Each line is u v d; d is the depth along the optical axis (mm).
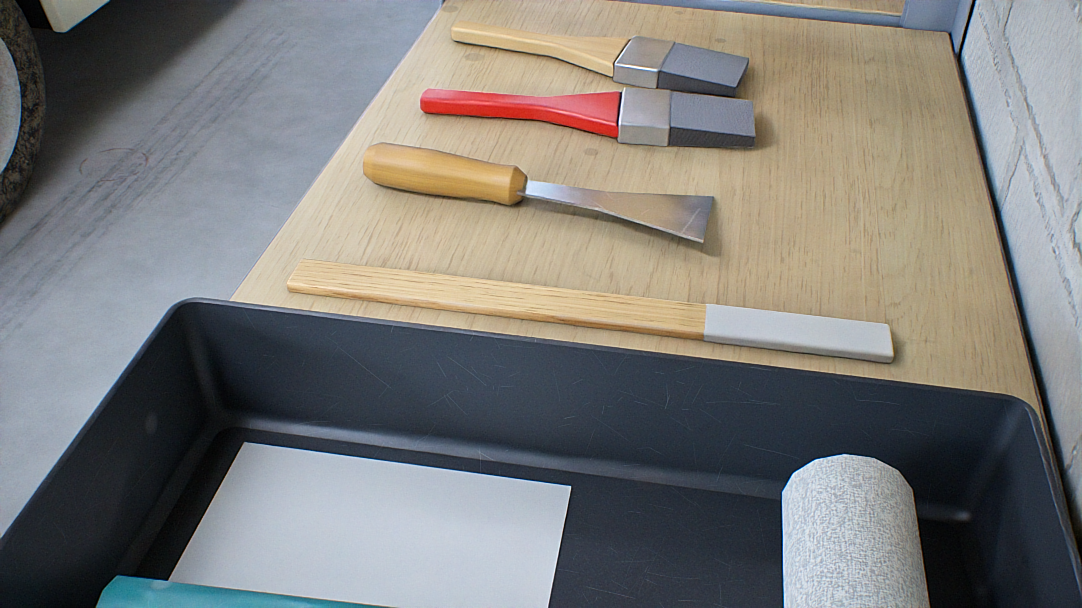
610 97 698
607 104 690
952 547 419
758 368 415
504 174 603
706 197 623
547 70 760
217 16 3257
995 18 714
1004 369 510
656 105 687
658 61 740
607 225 602
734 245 589
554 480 443
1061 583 347
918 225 609
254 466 445
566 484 441
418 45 789
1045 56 586
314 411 460
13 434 1828
